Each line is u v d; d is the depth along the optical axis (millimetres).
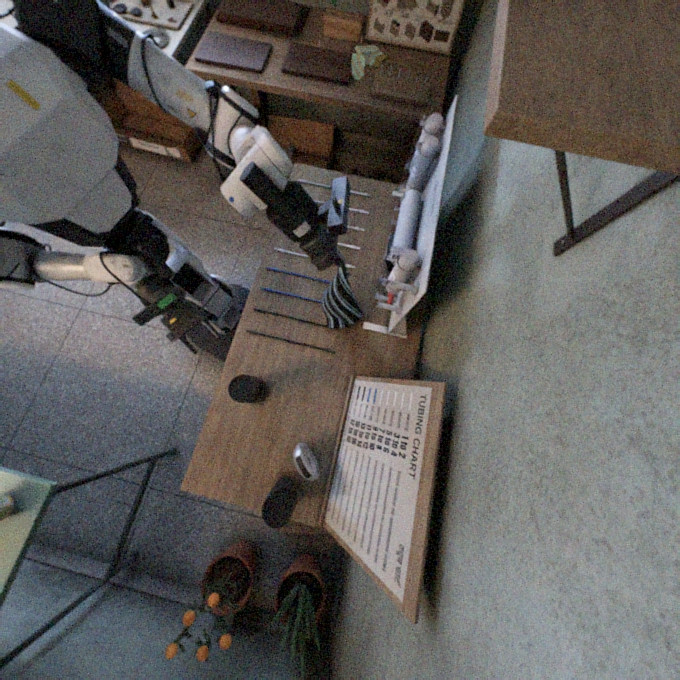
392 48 1323
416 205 784
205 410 1557
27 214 430
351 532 643
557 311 363
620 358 268
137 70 466
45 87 383
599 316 301
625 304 275
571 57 206
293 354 878
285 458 795
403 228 761
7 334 1649
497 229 587
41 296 1718
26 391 1563
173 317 666
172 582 1336
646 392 239
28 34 394
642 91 198
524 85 197
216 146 558
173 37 1279
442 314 803
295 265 963
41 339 1645
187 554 1370
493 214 624
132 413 1544
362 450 707
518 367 414
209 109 528
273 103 1946
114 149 493
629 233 289
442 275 889
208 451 795
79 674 884
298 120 1893
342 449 778
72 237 540
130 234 651
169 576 1344
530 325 410
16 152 381
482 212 689
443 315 792
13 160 382
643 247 271
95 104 458
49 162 419
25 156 391
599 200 337
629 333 265
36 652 915
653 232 265
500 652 325
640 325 257
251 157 398
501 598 342
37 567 1240
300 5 1319
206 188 1967
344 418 807
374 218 1024
